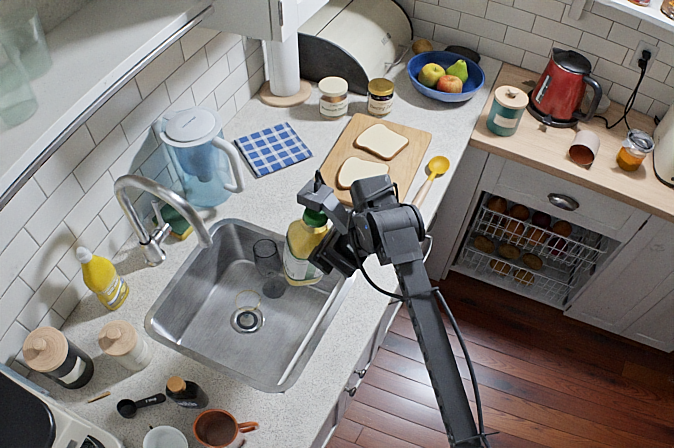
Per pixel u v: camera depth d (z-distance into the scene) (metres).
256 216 1.268
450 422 0.634
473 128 1.453
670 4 1.016
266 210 1.278
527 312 2.099
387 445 1.789
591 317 1.910
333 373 1.045
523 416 1.839
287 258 0.961
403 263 0.700
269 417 0.988
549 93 1.398
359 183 0.780
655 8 1.073
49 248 0.964
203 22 0.883
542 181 1.456
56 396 0.989
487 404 1.874
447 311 0.674
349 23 1.467
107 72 0.656
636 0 1.055
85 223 1.049
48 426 0.634
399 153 1.360
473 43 1.642
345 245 0.846
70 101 0.623
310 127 1.443
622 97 1.527
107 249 1.162
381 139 1.371
